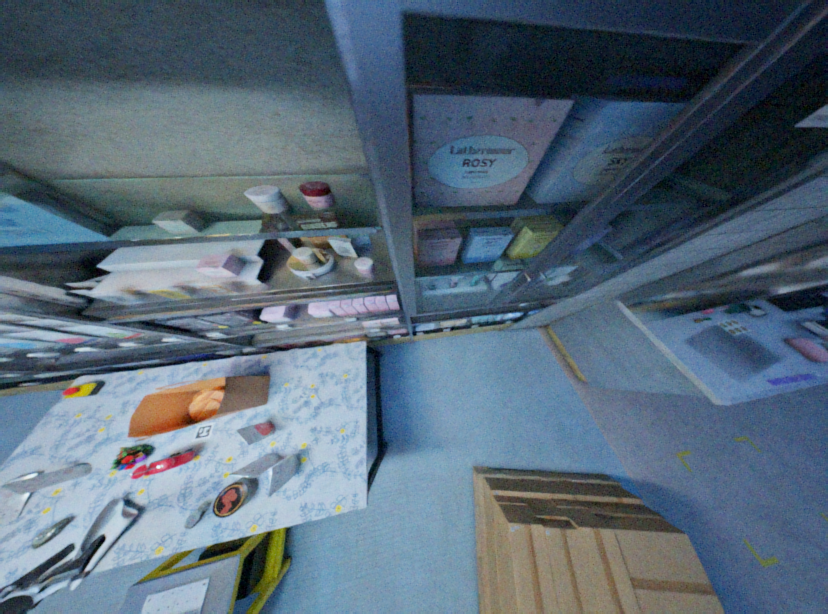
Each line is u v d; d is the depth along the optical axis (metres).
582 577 0.765
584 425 1.463
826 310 1.207
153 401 0.747
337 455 0.829
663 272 0.904
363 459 0.824
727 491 1.265
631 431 1.451
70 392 0.874
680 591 0.759
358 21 0.147
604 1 0.155
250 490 0.725
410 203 0.310
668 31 0.175
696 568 0.796
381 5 0.142
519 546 0.806
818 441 1.459
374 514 1.141
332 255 0.680
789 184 0.410
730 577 1.050
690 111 0.244
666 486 1.269
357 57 0.163
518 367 1.718
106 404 0.910
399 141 0.226
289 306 0.855
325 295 0.642
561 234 0.465
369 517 1.133
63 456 0.793
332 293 0.636
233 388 0.788
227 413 0.751
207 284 0.580
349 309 0.825
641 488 1.258
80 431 0.845
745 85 0.221
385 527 1.112
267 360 1.065
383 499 1.181
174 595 0.713
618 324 1.258
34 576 0.446
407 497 1.190
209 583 0.737
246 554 0.811
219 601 0.714
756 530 1.162
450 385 1.602
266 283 0.622
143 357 1.007
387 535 1.094
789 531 1.165
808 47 0.200
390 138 0.222
